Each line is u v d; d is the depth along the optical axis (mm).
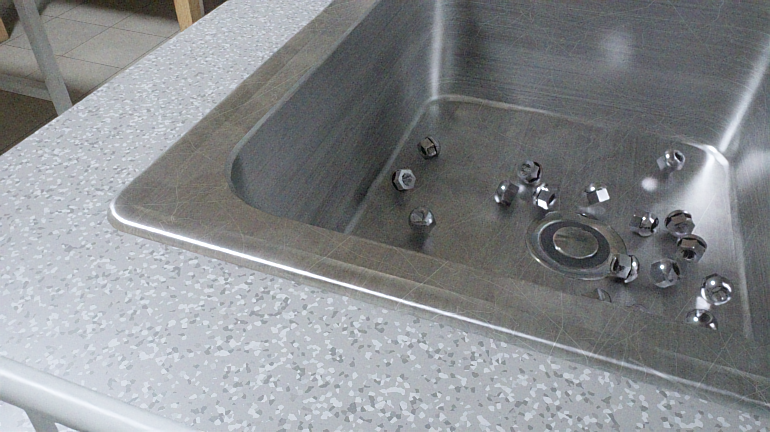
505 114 720
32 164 351
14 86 1832
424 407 233
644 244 550
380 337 258
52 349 252
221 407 232
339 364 248
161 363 247
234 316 266
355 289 275
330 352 252
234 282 282
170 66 444
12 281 281
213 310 269
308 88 436
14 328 260
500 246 547
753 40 598
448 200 596
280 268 284
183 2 2057
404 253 294
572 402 235
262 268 286
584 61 671
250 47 469
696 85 644
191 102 405
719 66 626
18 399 96
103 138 372
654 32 629
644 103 674
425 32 684
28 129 2028
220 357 250
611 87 676
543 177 626
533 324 259
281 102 405
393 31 589
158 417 93
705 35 614
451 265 288
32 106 2141
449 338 258
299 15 516
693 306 495
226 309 269
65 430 225
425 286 277
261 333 259
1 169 347
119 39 2560
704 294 488
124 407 93
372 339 257
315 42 471
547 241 552
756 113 608
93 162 353
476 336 259
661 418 230
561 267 526
